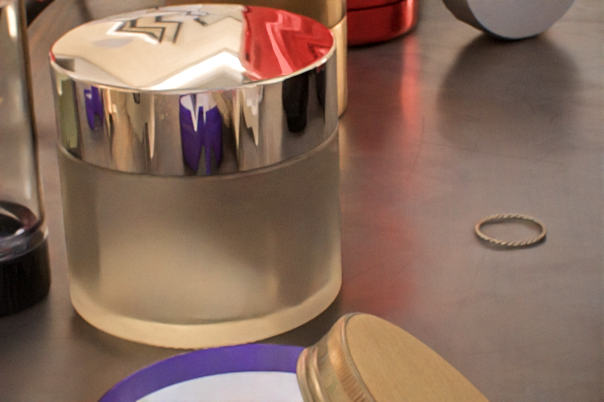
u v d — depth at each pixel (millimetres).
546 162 481
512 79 554
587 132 504
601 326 381
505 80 554
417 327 383
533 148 492
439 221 442
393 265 416
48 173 484
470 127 511
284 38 379
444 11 635
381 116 523
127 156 354
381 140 502
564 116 518
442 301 396
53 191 470
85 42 380
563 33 603
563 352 370
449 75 560
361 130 511
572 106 527
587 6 636
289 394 296
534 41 595
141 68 360
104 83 351
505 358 368
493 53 583
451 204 453
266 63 361
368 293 401
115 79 353
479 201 454
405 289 403
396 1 593
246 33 383
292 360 301
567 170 475
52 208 458
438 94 542
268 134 355
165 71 358
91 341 381
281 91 353
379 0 587
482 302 395
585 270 410
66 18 641
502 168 477
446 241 429
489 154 488
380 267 415
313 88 361
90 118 356
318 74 362
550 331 380
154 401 294
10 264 389
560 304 393
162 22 394
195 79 352
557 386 355
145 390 295
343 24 511
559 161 481
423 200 456
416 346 299
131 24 393
